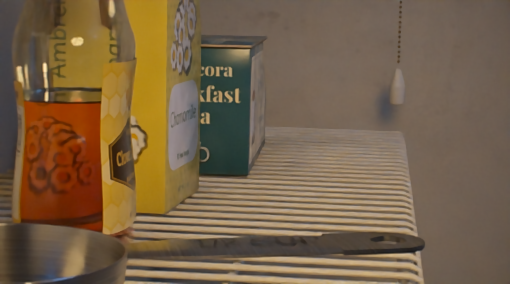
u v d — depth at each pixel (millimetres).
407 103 1110
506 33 1090
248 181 631
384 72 1109
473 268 1126
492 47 1093
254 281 417
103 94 411
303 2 1108
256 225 516
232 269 434
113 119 419
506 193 1111
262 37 744
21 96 413
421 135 1113
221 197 583
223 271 1156
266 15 1114
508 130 1103
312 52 1114
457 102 1105
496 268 1123
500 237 1118
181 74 549
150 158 524
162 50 516
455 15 1093
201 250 298
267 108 1127
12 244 326
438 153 1114
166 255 294
